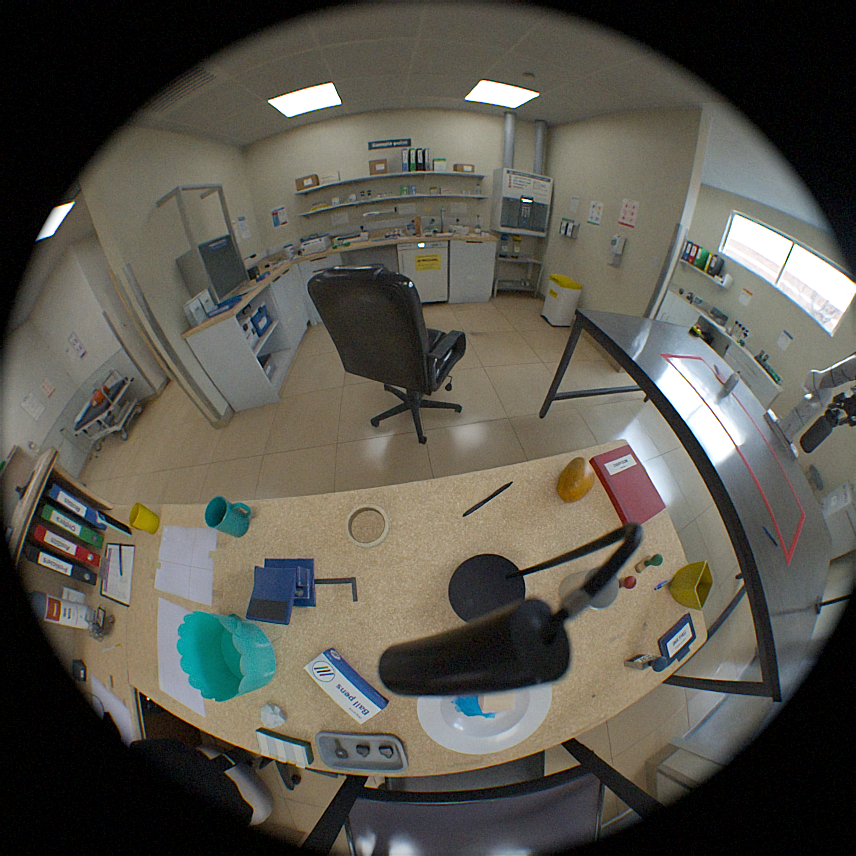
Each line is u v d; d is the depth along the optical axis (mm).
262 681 215
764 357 966
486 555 420
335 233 2244
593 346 2331
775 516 279
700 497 1171
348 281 710
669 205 765
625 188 1038
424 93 776
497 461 1467
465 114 1184
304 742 155
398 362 1030
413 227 2208
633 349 819
